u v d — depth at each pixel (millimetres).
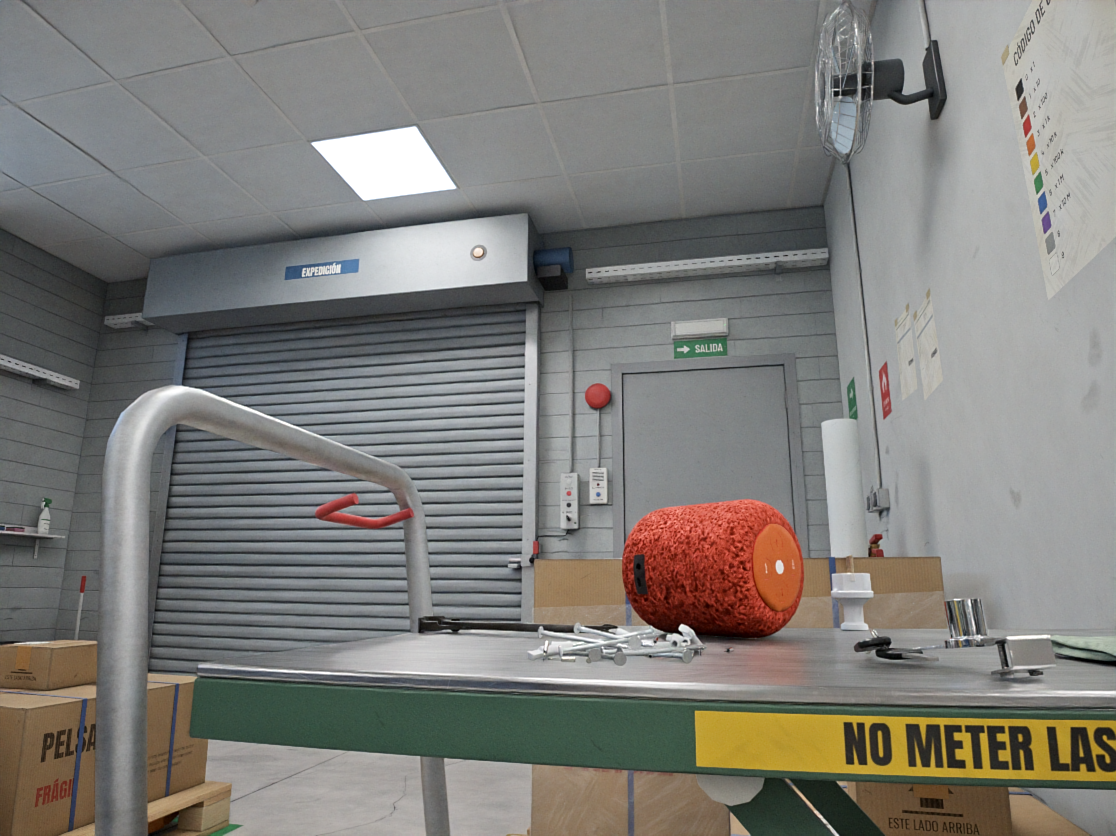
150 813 2112
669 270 4086
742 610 579
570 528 3939
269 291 4337
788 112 3283
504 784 3051
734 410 3941
